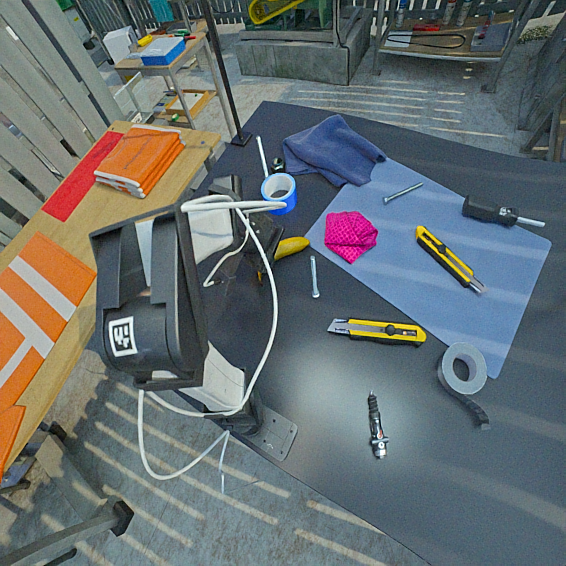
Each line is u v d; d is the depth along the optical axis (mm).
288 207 764
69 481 1229
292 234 744
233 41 3326
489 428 447
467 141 1864
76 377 1649
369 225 662
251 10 2288
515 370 502
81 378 1639
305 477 504
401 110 2128
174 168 1019
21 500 1383
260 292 690
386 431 510
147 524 1224
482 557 403
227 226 415
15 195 1055
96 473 1369
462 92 2106
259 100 2533
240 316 673
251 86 2685
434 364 542
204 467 1302
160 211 218
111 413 1504
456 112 2015
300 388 578
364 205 737
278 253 689
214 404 385
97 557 1201
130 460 1371
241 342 645
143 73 1627
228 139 2345
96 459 1402
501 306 556
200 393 327
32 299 887
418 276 625
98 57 4209
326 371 582
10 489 1325
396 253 660
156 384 267
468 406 494
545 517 411
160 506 1251
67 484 1225
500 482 435
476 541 411
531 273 571
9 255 1033
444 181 728
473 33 2061
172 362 226
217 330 669
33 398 720
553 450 441
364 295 636
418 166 767
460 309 573
